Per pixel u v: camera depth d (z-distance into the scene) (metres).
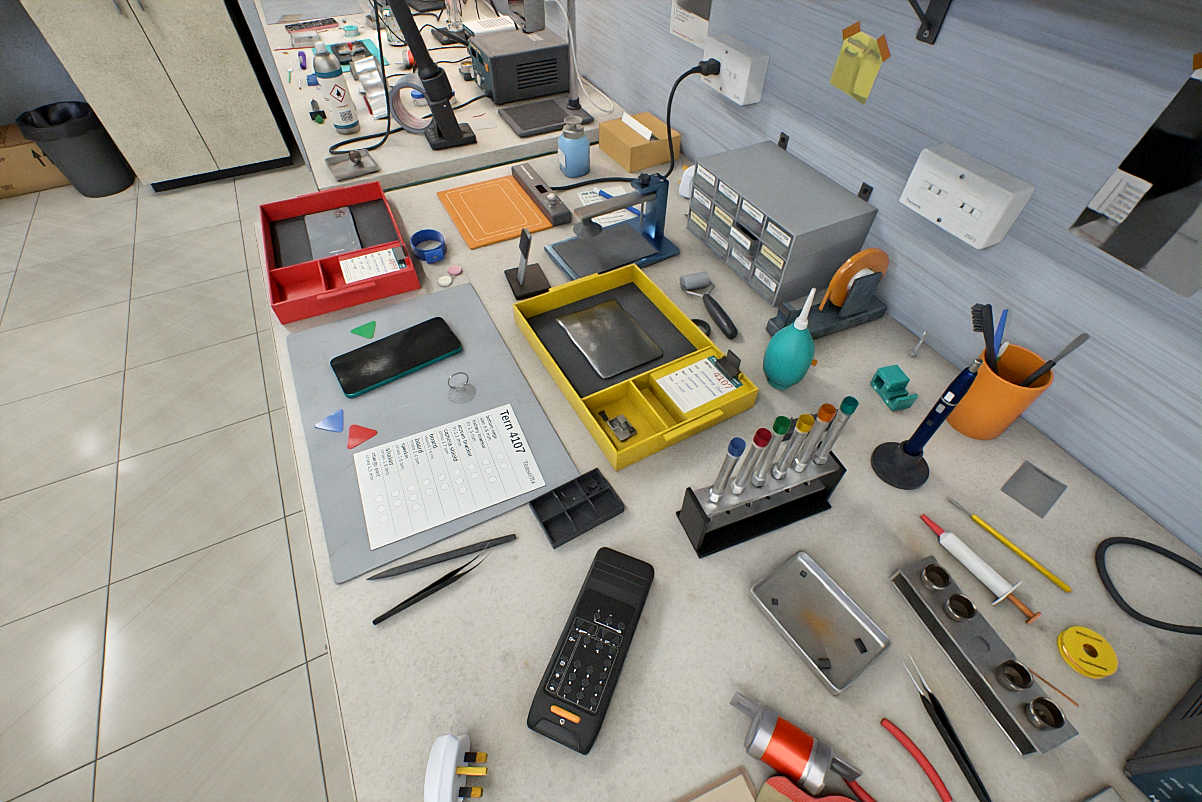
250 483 1.511
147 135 2.307
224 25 2.184
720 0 0.893
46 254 2.199
